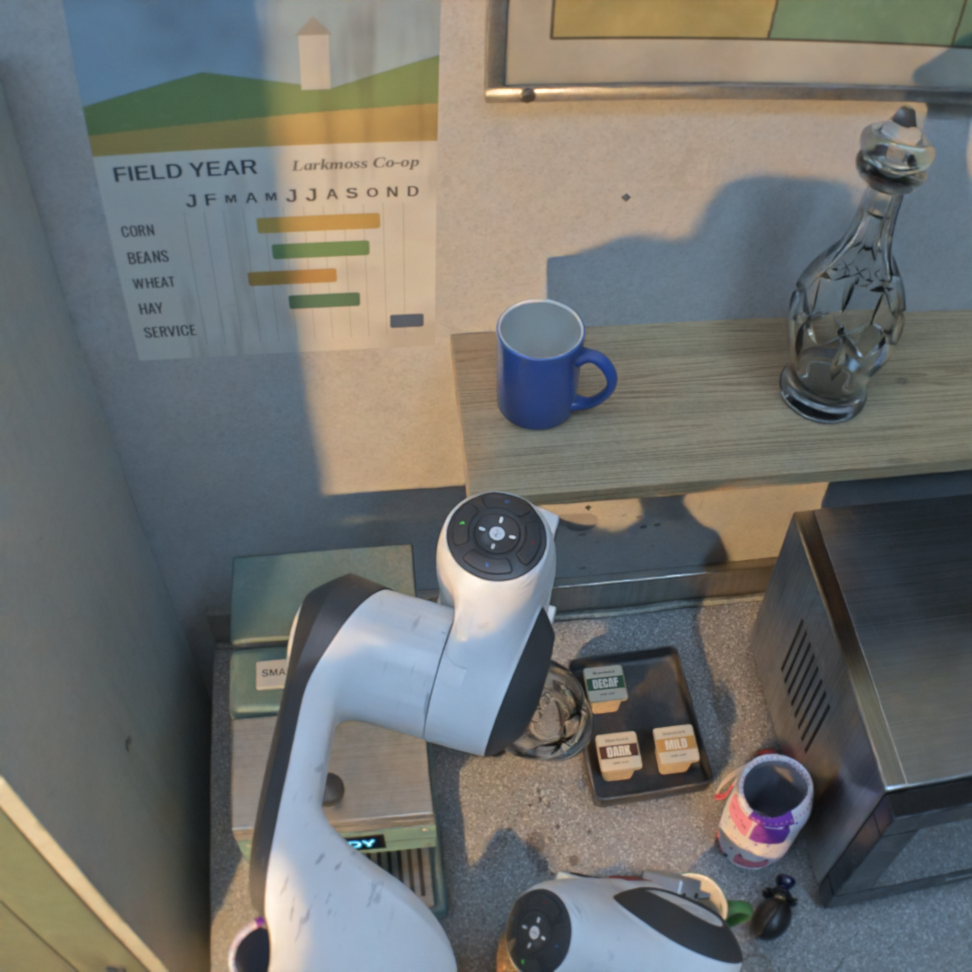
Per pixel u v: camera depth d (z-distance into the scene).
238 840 0.992
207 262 0.994
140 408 1.117
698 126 0.977
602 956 0.792
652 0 0.862
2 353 0.785
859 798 1.128
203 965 1.242
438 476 1.279
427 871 1.219
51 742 0.821
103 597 1.023
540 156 0.974
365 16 0.842
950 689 1.144
